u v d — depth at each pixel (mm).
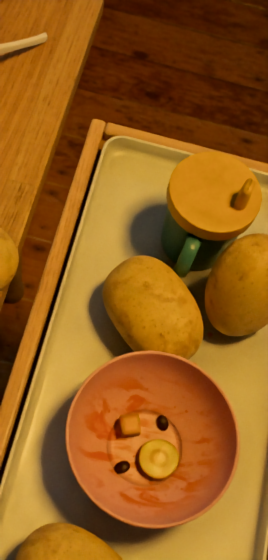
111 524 508
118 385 527
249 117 1668
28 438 528
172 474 520
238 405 560
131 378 529
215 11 1809
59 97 678
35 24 715
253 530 519
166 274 538
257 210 538
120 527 508
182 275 554
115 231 616
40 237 1454
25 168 637
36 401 540
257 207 540
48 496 511
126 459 521
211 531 515
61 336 567
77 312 578
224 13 1810
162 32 1753
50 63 695
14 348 1341
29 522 502
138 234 618
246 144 1631
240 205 529
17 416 537
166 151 644
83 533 462
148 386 535
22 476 515
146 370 527
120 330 539
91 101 1628
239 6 1828
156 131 1614
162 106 1648
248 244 517
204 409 525
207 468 509
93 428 518
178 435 534
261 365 578
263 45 1778
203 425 525
